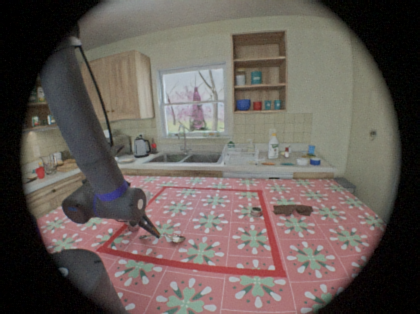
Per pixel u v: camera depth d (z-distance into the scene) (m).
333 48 1.553
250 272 0.522
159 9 1.423
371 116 1.351
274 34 1.429
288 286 0.455
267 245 0.638
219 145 2.039
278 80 1.737
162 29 1.828
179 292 0.460
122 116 1.867
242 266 0.549
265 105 1.658
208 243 0.670
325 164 1.367
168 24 1.727
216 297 0.442
